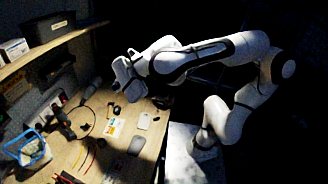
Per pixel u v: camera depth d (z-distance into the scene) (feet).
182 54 1.049
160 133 2.604
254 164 4.920
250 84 1.431
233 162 5.016
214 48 1.017
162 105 3.066
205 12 6.353
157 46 1.366
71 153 1.937
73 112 2.620
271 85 1.235
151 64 1.102
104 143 2.177
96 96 3.111
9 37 1.064
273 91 1.264
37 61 1.659
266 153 5.387
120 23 4.028
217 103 1.738
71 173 1.676
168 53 1.059
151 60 1.116
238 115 1.437
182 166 2.174
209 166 2.204
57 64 2.144
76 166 1.790
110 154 2.103
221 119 1.565
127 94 1.545
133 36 5.492
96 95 3.137
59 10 1.776
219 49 1.013
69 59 2.399
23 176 1.316
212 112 1.716
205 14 6.447
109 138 2.339
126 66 1.559
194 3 6.228
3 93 1.131
